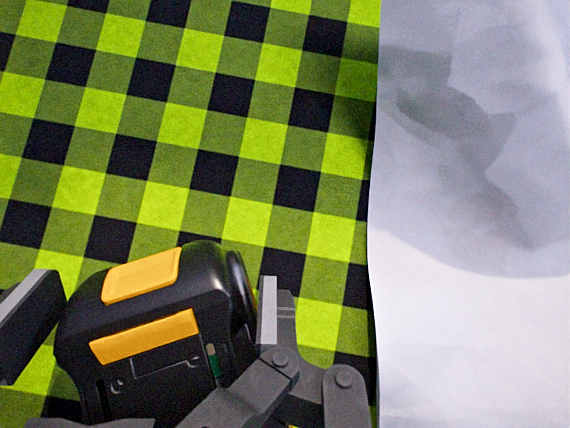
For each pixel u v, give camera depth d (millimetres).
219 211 178
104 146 182
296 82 189
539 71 130
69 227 176
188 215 178
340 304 173
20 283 135
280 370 107
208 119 185
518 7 123
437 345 155
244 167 182
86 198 178
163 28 191
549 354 155
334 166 183
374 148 173
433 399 150
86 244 175
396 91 153
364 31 194
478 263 175
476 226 176
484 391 151
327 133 185
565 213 157
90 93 185
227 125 185
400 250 175
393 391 151
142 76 187
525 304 164
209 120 185
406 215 178
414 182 174
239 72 189
